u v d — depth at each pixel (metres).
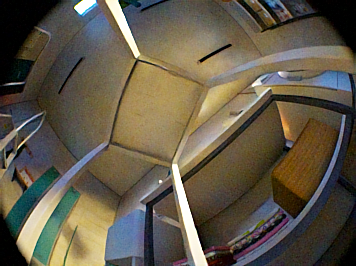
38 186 0.637
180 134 0.529
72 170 0.205
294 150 0.322
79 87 1.648
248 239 0.295
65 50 0.959
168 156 0.558
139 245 0.439
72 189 1.362
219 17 1.540
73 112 1.819
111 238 0.568
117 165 2.597
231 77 0.263
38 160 0.976
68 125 1.879
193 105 0.490
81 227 1.233
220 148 0.587
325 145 0.203
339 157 0.105
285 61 0.092
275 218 0.286
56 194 0.119
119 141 0.479
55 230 0.538
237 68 0.224
